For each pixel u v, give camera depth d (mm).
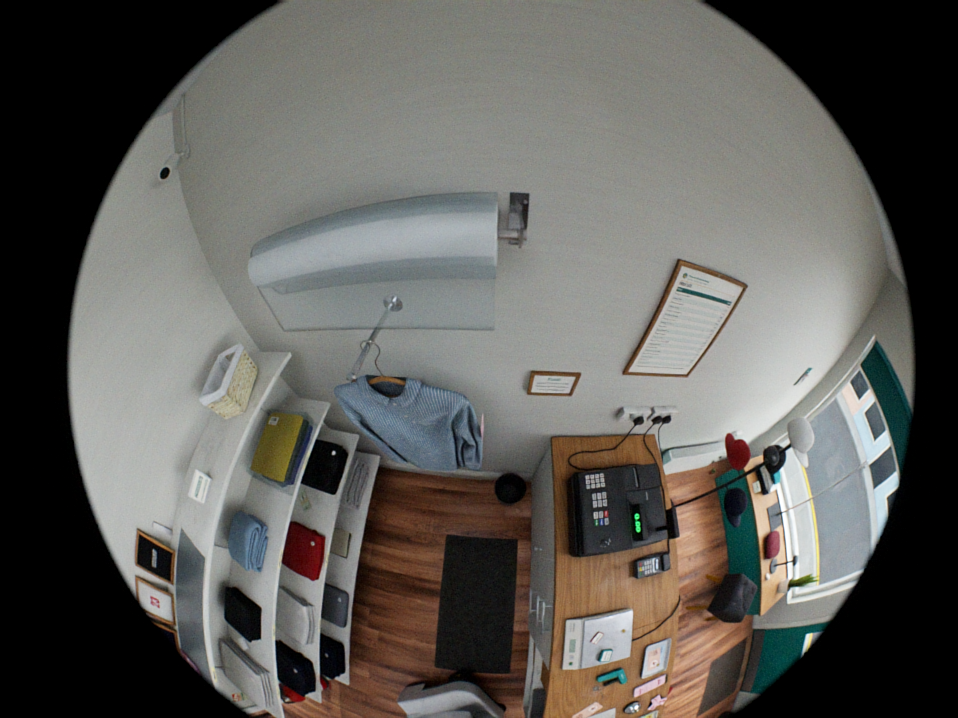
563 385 845
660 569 623
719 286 462
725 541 1169
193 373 428
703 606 730
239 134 160
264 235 417
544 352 734
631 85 174
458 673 717
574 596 639
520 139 310
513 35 129
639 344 667
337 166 327
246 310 621
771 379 739
